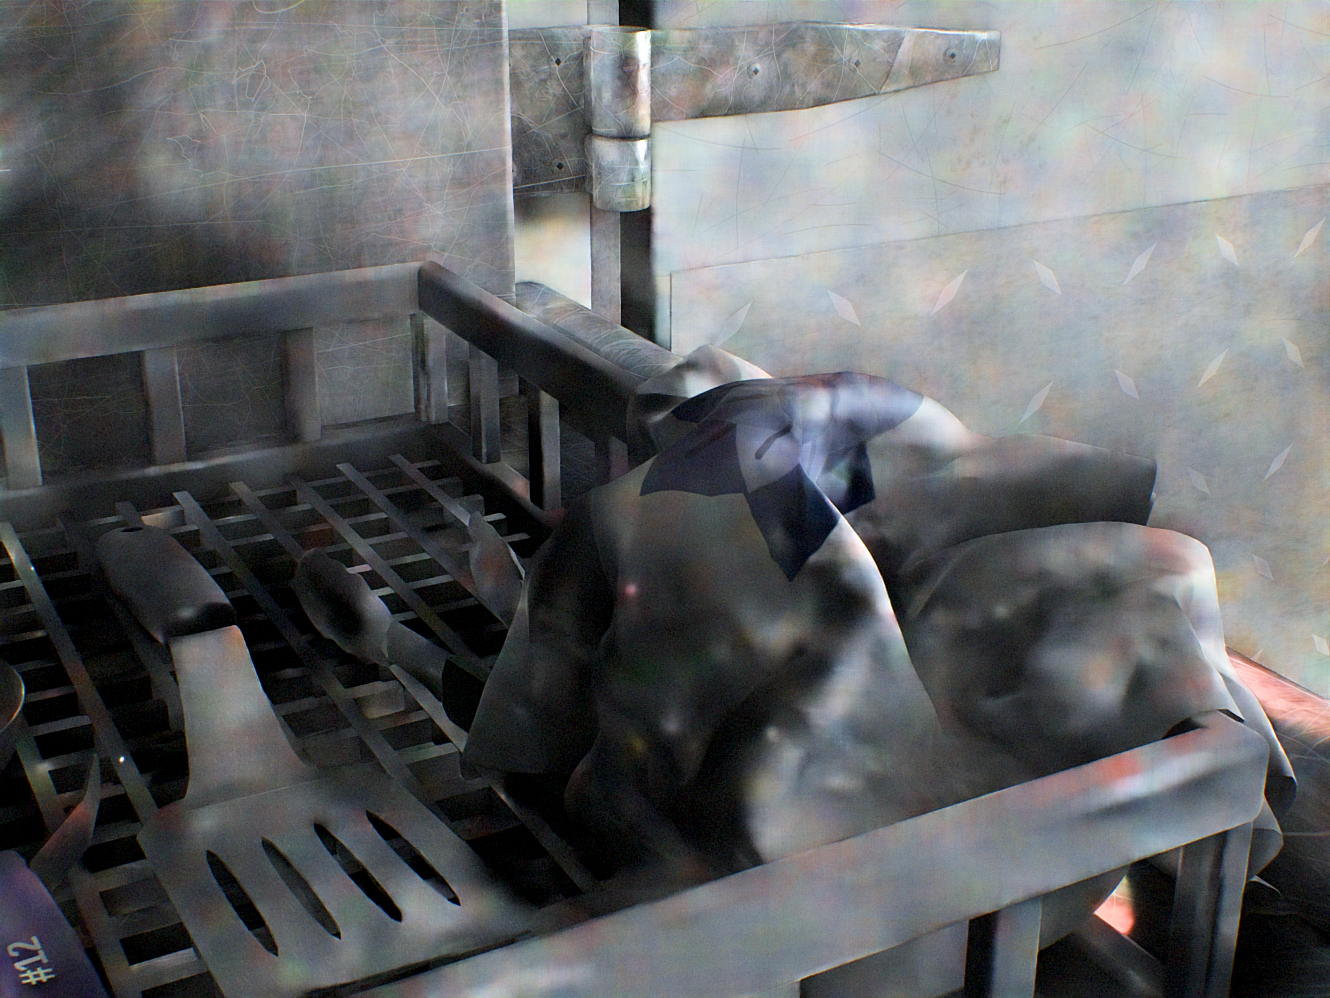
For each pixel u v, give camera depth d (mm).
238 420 858
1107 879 410
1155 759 375
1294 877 494
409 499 762
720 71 990
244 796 516
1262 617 1397
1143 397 1252
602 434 641
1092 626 420
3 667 529
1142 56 1151
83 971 405
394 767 539
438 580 672
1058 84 1125
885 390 467
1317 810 482
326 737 558
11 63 756
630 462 503
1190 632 416
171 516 738
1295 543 1387
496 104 869
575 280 1002
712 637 433
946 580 448
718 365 518
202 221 817
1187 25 1161
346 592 596
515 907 421
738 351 1070
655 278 1028
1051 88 1123
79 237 793
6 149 766
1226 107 1202
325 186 840
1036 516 464
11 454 719
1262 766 384
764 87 1007
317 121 828
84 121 778
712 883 332
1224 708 395
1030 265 1161
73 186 784
